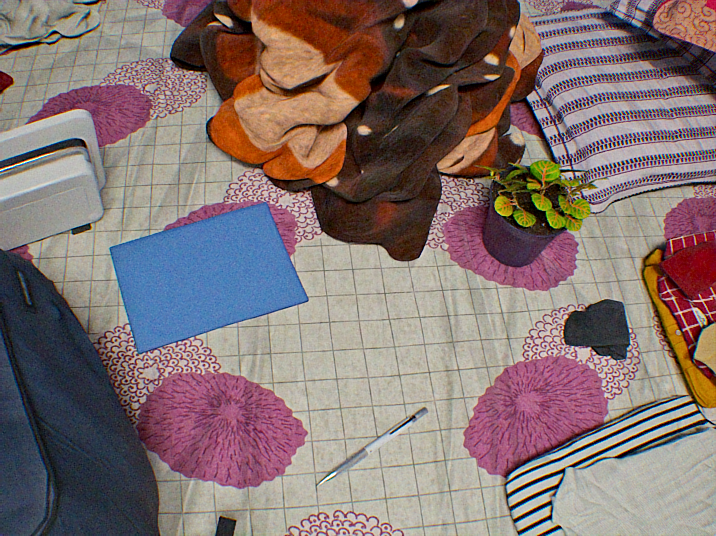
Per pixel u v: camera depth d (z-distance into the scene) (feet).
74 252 2.614
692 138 3.050
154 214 2.753
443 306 2.701
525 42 3.274
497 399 2.524
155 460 2.245
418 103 2.841
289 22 2.649
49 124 2.264
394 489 2.304
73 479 1.469
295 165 2.702
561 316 2.743
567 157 3.079
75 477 1.482
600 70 3.221
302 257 2.735
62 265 2.577
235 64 3.000
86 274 2.572
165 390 2.381
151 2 3.457
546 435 2.470
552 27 3.432
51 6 3.042
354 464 2.311
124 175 2.837
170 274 2.606
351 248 2.786
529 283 2.807
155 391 2.373
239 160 2.949
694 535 2.204
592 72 3.210
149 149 2.924
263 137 2.712
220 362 2.465
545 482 2.273
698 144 3.047
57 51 3.192
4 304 1.701
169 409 2.347
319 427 2.388
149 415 2.325
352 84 2.629
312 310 2.621
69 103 3.015
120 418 1.805
